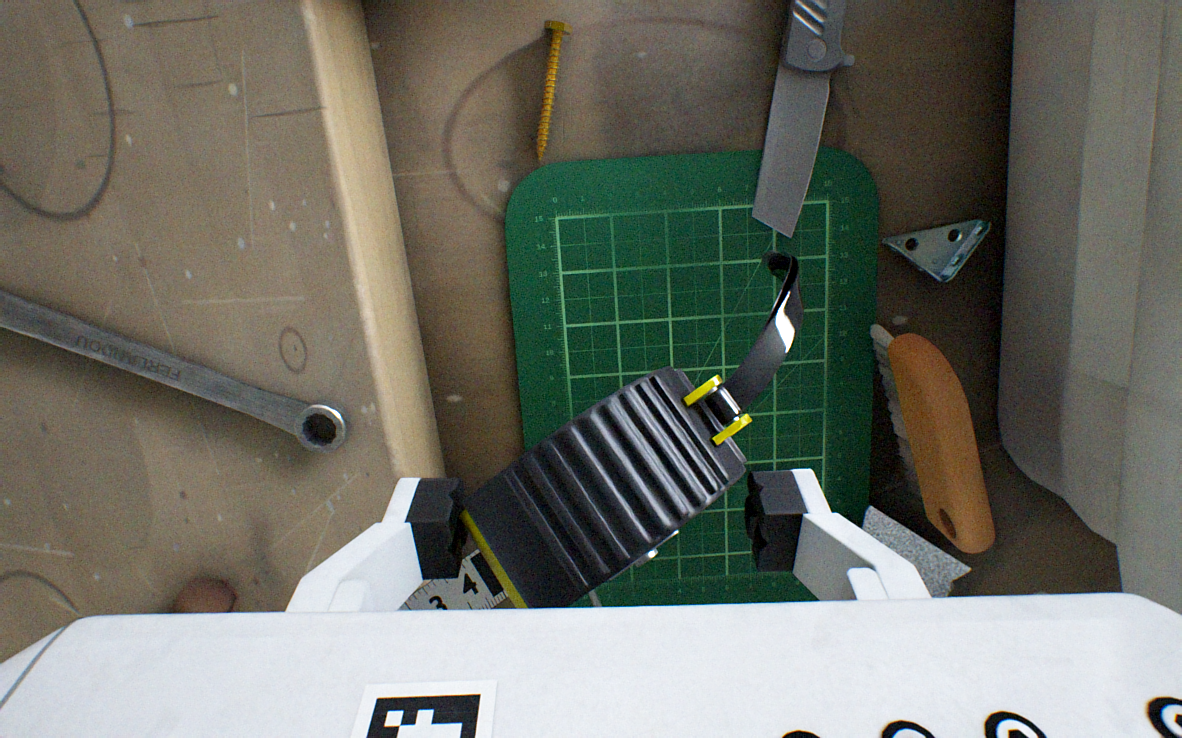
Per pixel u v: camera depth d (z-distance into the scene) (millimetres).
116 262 250
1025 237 297
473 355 330
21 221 246
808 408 336
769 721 95
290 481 271
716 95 304
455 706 98
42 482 270
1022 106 291
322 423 266
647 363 329
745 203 312
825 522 141
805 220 314
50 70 235
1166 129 190
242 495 273
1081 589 366
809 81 297
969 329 330
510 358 331
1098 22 214
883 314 328
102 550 278
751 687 99
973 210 317
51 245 248
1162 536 207
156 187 244
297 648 107
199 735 95
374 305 263
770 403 335
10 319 249
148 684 102
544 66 300
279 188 245
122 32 232
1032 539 358
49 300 253
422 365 321
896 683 99
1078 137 256
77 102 237
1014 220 305
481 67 300
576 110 304
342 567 132
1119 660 102
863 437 340
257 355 259
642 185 310
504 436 340
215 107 238
